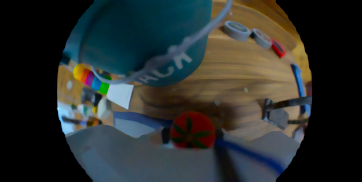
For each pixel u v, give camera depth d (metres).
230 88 0.108
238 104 0.098
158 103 0.131
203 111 0.109
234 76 0.112
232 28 0.112
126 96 0.146
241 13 0.091
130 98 0.152
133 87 0.159
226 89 0.110
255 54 0.110
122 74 0.060
